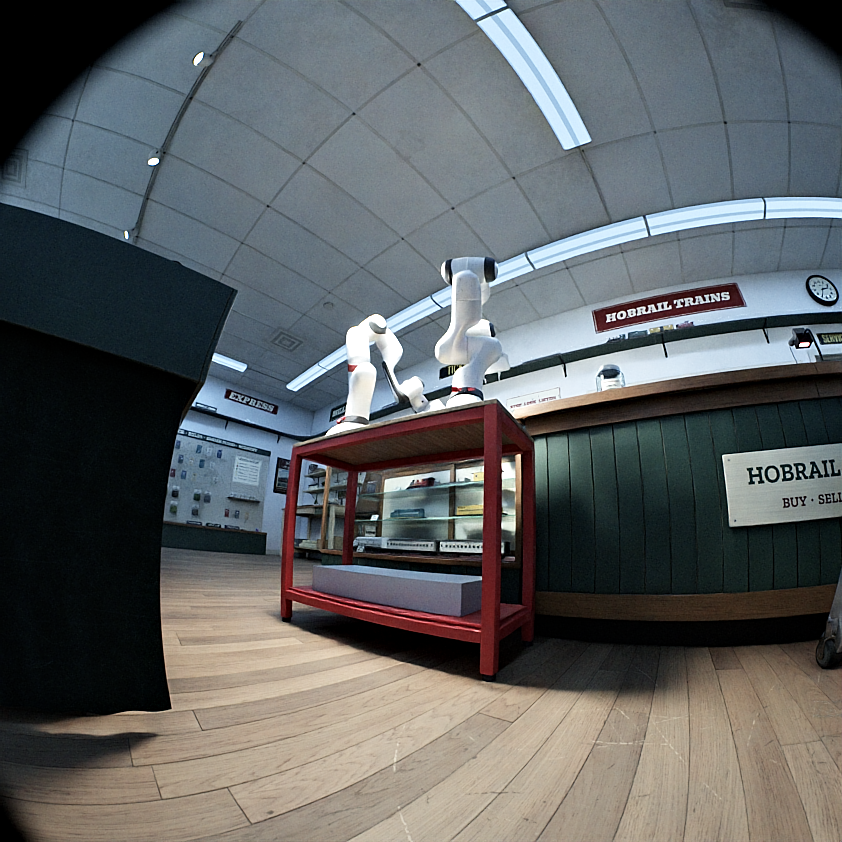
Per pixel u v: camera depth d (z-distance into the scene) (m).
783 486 0.747
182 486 4.272
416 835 0.241
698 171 1.438
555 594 1.138
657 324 2.945
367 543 1.987
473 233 2.531
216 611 1.098
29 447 0.182
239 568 2.742
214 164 1.292
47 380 0.199
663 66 0.658
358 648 0.961
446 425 0.957
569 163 1.702
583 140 1.429
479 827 0.260
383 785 0.332
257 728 0.405
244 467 5.306
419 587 0.969
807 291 1.900
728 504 0.852
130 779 0.156
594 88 1.006
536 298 3.427
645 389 1.021
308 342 4.193
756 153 1.015
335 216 2.212
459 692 0.684
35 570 0.178
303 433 6.485
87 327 0.236
